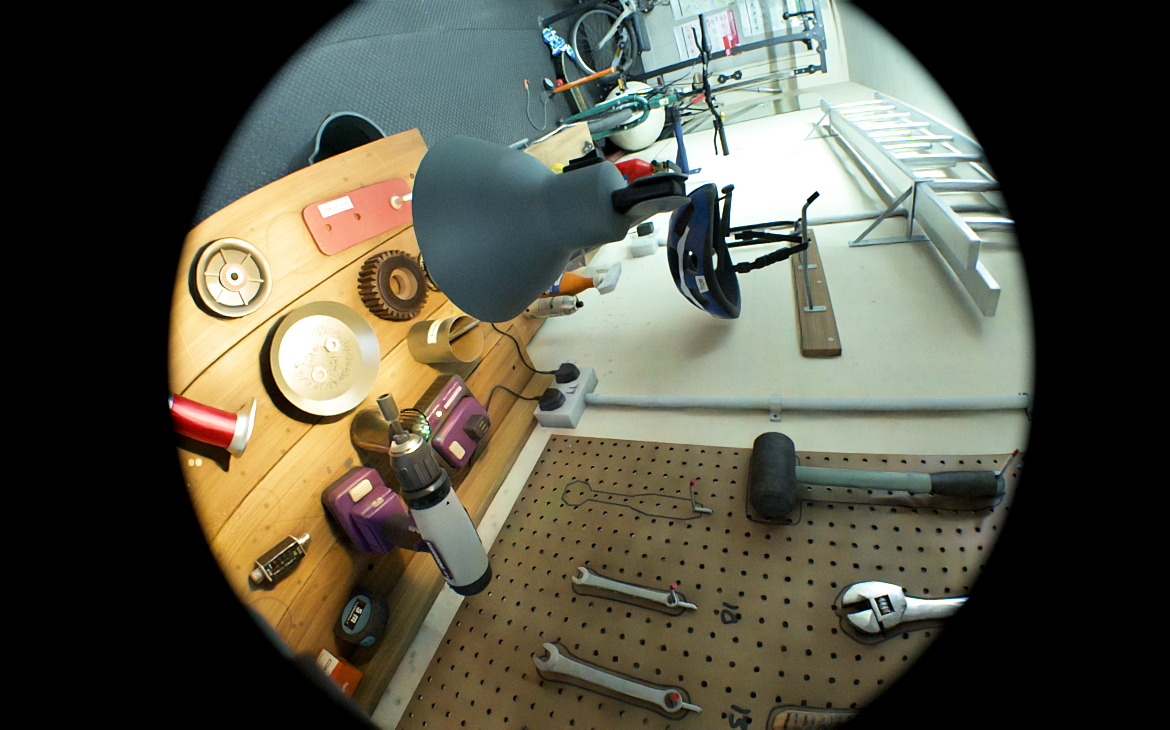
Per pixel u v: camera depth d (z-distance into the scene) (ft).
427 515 1.231
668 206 0.716
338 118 3.500
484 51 6.533
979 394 1.716
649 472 1.939
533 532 1.863
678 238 2.403
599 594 1.524
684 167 6.920
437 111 5.616
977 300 2.053
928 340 2.119
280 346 1.363
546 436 2.509
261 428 1.317
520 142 3.607
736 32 13.325
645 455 2.030
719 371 2.498
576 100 9.081
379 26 4.508
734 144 8.045
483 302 0.823
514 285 0.811
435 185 0.709
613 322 3.430
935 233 2.653
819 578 1.309
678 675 1.208
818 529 1.452
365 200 1.706
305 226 1.477
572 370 2.649
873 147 3.829
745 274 3.394
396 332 1.900
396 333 1.900
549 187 0.739
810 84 13.697
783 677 1.101
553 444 2.307
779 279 3.159
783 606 1.278
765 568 1.406
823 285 2.798
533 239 0.757
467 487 2.236
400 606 1.715
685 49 14.300
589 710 1.191
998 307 2.101
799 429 1.956
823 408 1.958
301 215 1.458
